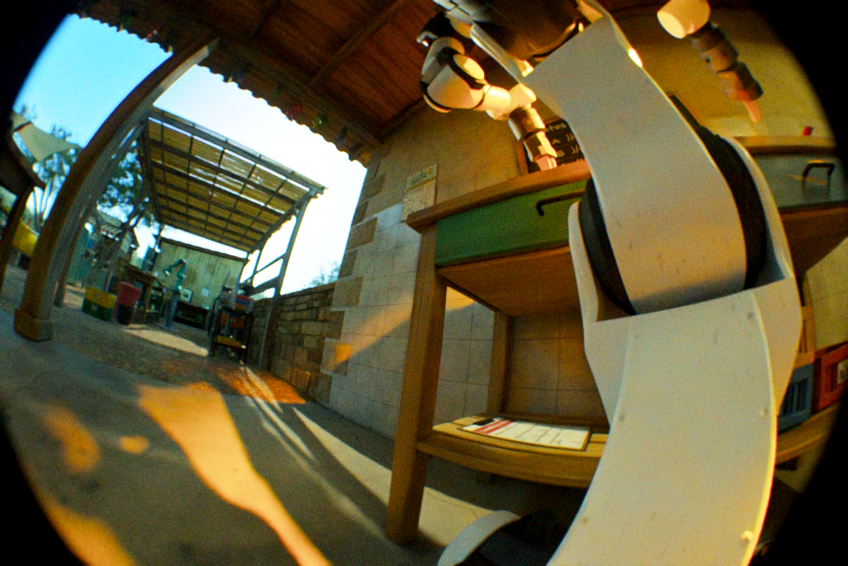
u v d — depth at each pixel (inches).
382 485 26.03
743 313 2.17
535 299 26.70
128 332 57.45
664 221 4.20
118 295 69.75
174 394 31.74
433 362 20.41
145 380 29.34
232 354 122.11
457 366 42.66
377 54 63.97
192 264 244.71
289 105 79.29
